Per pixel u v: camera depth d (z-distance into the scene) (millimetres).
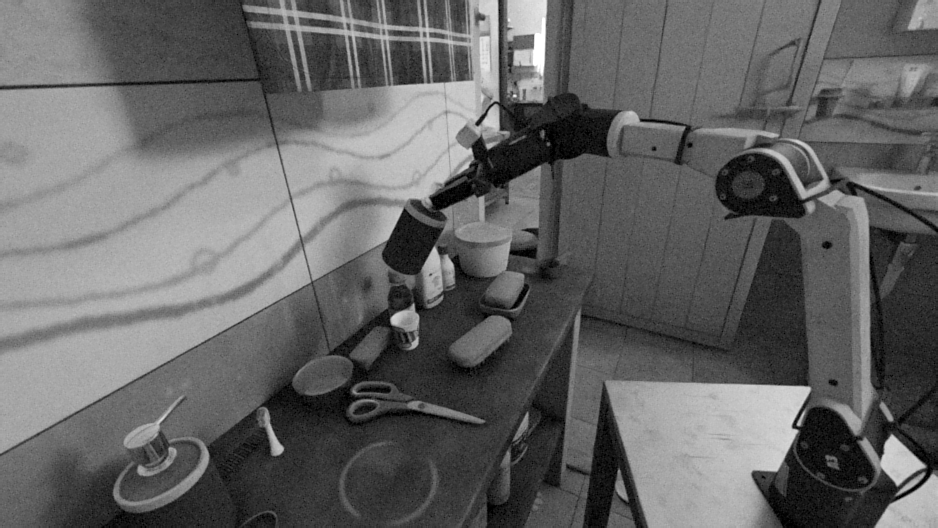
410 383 614
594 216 1838
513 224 3414
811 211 340
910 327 1672
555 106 519
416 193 843
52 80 341
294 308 612
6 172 327
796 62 1256
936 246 1529
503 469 843
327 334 684
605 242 1862
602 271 1930
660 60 1468
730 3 1309
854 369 361
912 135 1437
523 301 774
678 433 561
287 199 567
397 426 539
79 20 349
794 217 344
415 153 815
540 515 1164
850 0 1373
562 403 1084
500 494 876
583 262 1962
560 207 1901
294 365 632
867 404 383
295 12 351
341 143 637
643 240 1769
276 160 541
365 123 676
